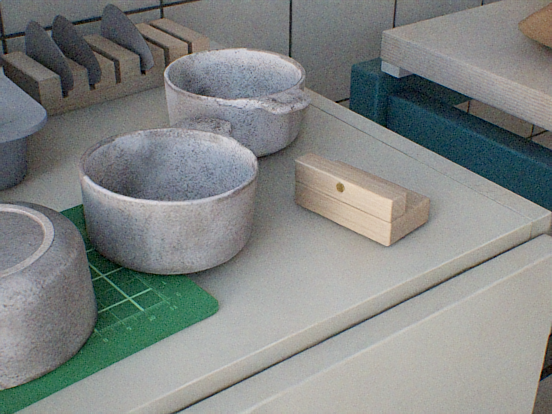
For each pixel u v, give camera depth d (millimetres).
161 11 786
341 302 420
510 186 717
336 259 454
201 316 406
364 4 935
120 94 640
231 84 610
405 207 468
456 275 464
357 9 932
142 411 358
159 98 641
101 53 647
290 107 513
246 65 604
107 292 421
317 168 478
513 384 517
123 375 373
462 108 1120
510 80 679
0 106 534
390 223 455
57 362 370
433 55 738
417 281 443
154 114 616
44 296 354
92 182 416
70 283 367
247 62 603
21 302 347
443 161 554
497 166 722
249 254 457
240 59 602
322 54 928
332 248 463
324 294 426
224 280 436
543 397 1266
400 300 441
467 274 460
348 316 419
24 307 348
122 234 416
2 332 347
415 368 439
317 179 480
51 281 357
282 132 548
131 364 379
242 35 852
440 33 777
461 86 722
